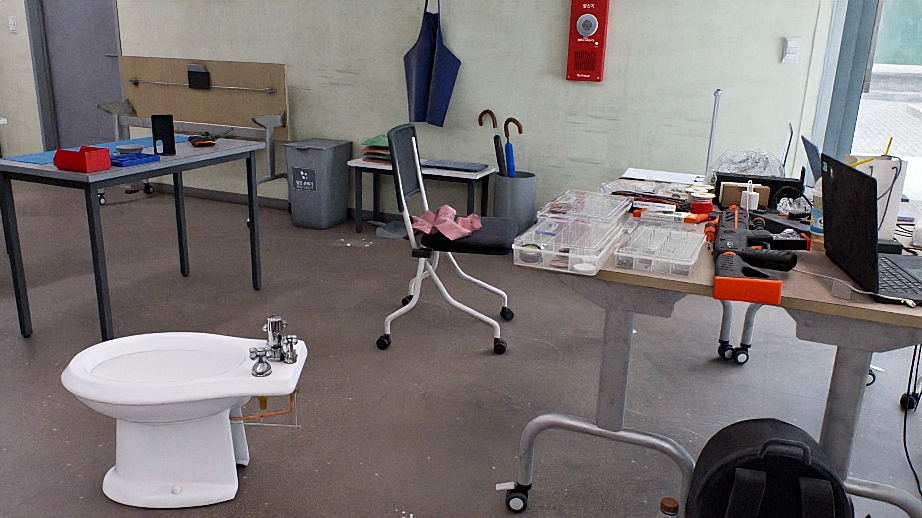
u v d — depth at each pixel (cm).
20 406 247.9
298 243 446.9
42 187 576.3
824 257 187.2
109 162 271.0
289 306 344.9
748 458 149.9
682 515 182.4
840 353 158.8
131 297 350.0
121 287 362.9
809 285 165.0
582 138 432.8
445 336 316.2
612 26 410.3
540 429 192.2
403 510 200.1
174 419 188.6
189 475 201.5
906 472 225.5
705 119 403.7
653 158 419.8
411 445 231.8
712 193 241.0
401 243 453.7
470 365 289.2
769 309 360.4
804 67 378.8
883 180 195.9
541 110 438.1
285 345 195.0
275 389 188.0
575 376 282.6
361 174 464.6
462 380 276.4
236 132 490.5
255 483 210.0
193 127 503.6
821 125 382.6
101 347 204.1
